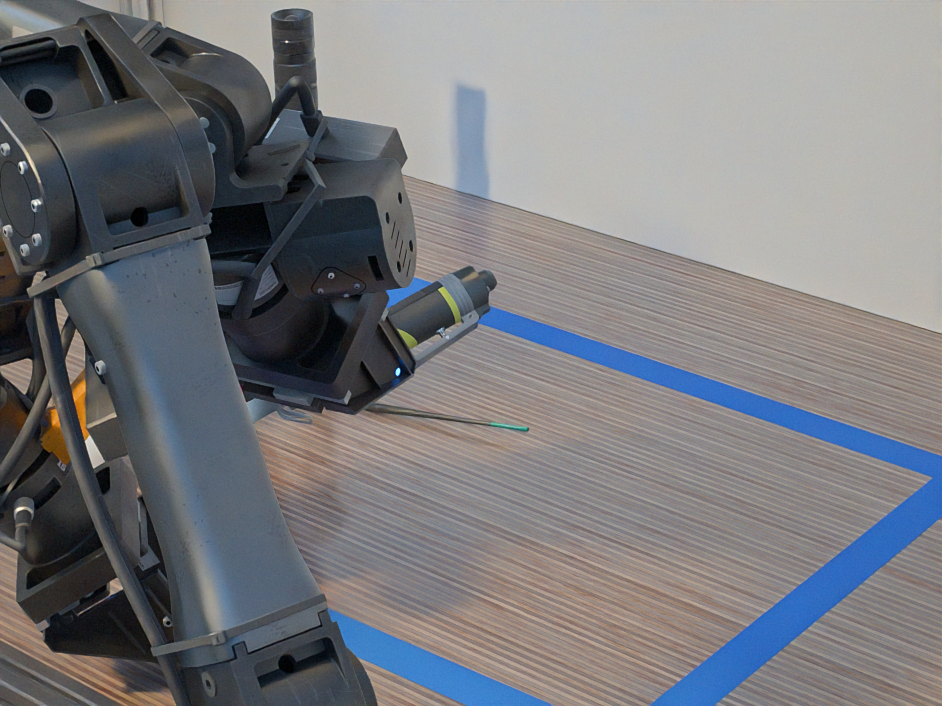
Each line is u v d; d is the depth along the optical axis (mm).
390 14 2027
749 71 1797
